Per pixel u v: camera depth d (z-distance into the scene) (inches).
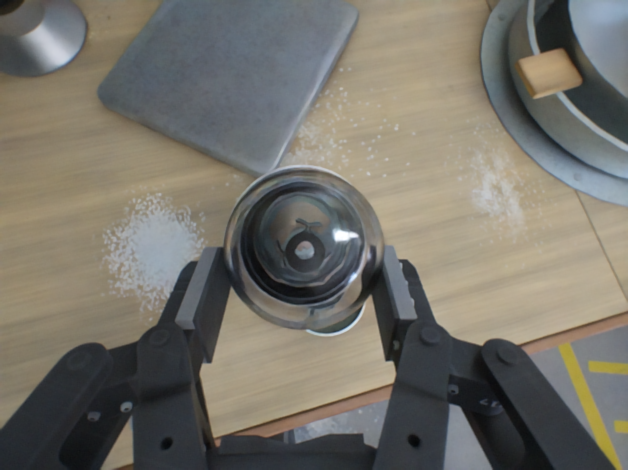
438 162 14.54
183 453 2.51
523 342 12.93
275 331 12.46
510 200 14.30
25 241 12.71
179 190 13.55
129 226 13.08
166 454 2.51
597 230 14.21
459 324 12.92
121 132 14.01
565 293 13.46
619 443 44.08
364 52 15.69
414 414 2.74
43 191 13.22
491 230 13.93
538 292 13.41
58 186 13.30
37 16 13.69
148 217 13.21
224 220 13.36
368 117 14.87
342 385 12.15
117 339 12.08
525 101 14.86
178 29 14.72
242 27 14.95
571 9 13.24
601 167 14.27
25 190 13.18
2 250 12.59
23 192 13.16
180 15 14.91
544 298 13.36
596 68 12.72
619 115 13.11
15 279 12.36
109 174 13.54
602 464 2.62
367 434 42.58
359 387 12.16
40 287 12.35
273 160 13.46
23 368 11.67
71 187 13.32
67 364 3.25
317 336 12.51
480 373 3.45
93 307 12.29
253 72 14.42
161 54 14.37
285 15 15.24
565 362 46.17
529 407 2.97
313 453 2.74
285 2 15.42
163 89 13.97
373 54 15.70
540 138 15.03
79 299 12.33
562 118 13.72
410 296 4.30
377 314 4.81
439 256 13.53
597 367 46.26
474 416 3.66
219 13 15.06
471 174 14.49
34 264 12.53
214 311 4.47
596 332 13.19
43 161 13.51
